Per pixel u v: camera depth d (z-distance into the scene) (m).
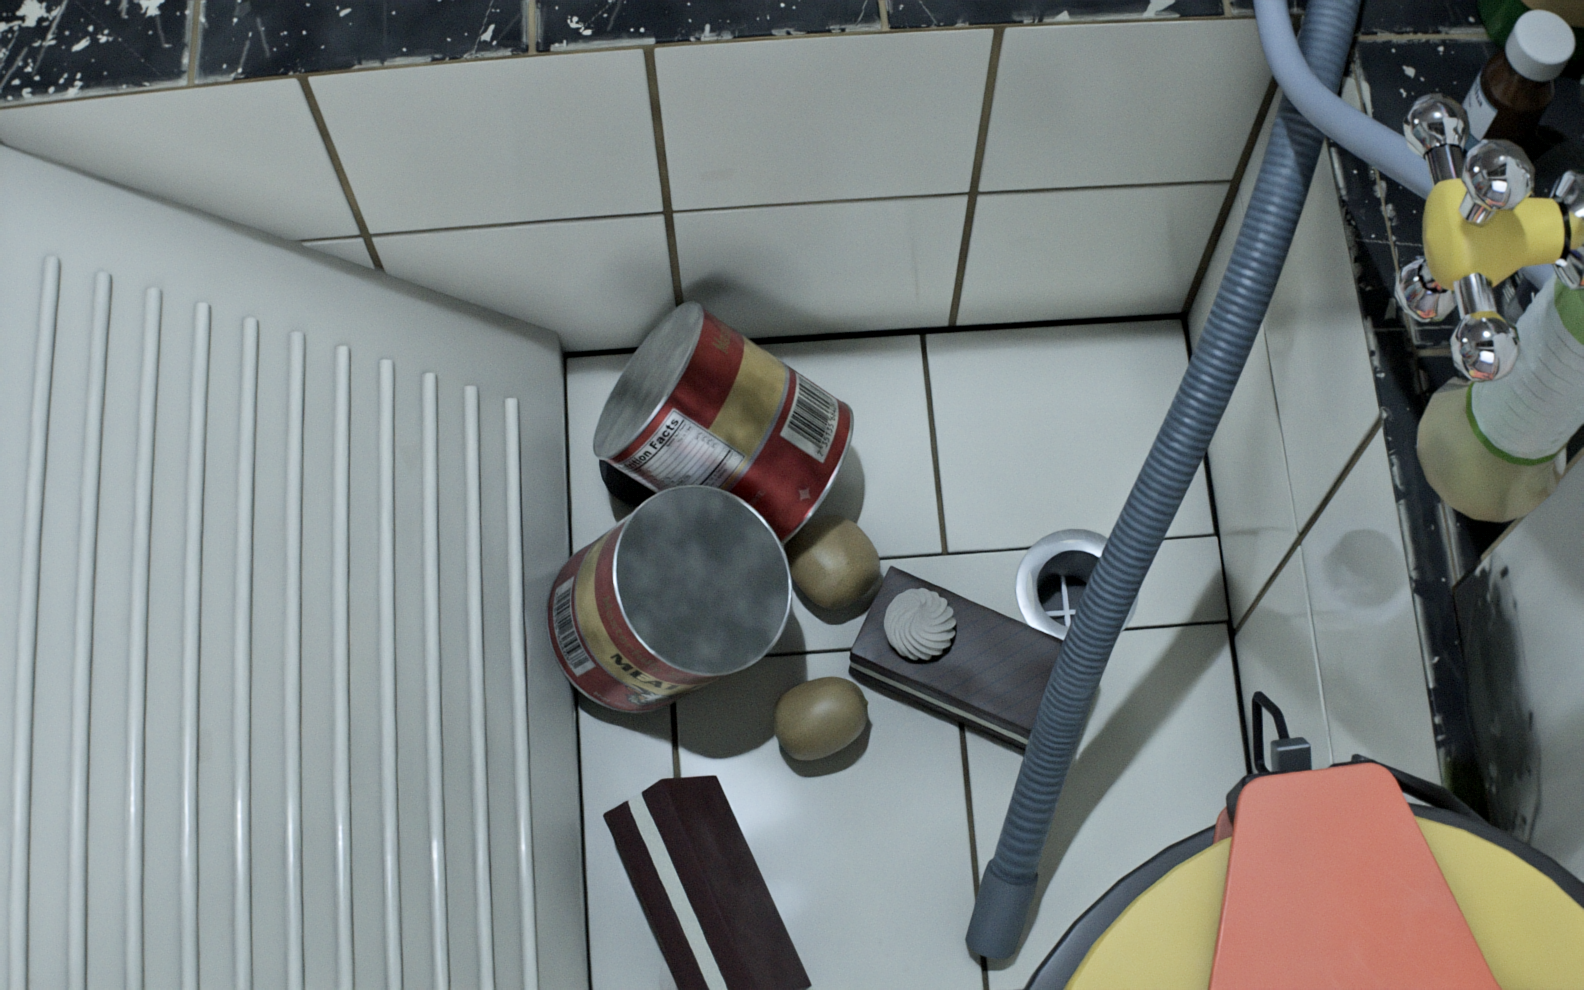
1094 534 1.105
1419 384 0.802
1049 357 1.142
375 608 0.966
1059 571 1.135
